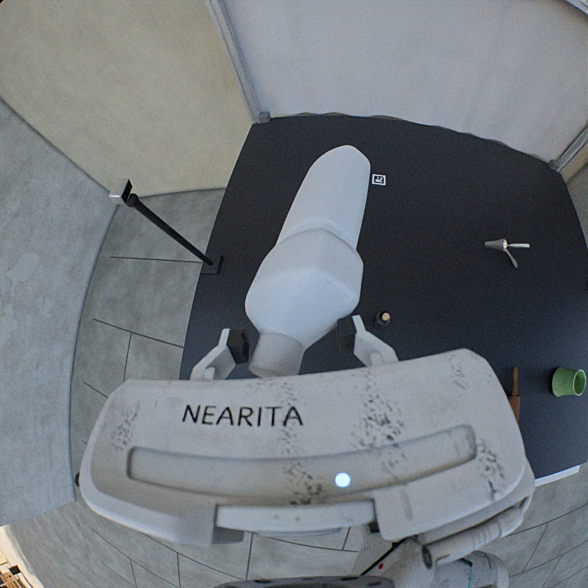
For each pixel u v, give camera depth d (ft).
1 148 1.923
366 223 2.122
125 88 2.473
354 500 0.185
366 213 2.149
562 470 1.082
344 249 0.469
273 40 1.634
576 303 1.529
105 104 2.697
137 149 4.113
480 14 0.771
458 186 2.091
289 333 0.460
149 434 0.257
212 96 2.934
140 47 1.785
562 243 1.718
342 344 0.454
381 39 1.465
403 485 0.189
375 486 0.200
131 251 5.632
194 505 0.178
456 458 0.203
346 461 0.230
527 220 1.867
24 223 3.211
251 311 0.535
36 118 2.334
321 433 0.257
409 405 0.269
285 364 0.432
